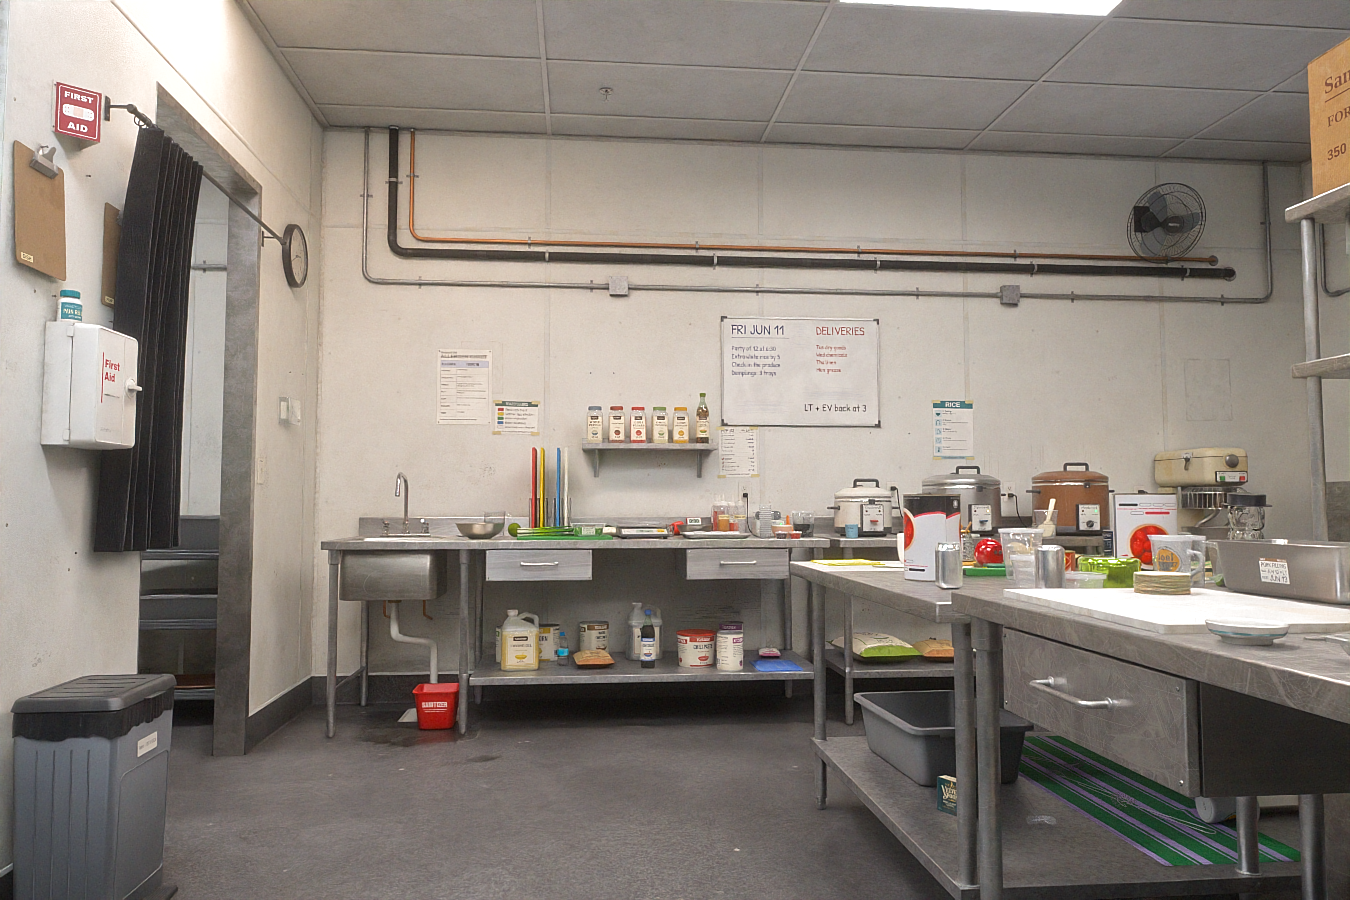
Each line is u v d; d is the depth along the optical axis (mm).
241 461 4036
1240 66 4444
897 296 5407
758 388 5286
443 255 5123
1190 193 5324
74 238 2621
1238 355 5590
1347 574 1553
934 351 5409
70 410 2472
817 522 5250
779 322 5320
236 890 2575
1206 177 5639
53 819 2261
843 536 4877
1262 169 5678
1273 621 1161
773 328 5315
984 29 4098
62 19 2555
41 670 2471
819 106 4892
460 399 5129
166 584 4927
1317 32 4124
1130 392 5510
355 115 5001
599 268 5249
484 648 5065
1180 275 5553
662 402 5238
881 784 2751
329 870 2715
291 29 4097
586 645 4895
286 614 4545
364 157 5136
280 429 4439
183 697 4454
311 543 4964
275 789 3485
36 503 2444
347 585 4332
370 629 5013
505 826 3084
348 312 5101
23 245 2346
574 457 5173
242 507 4025
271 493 4314
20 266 2369
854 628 5267
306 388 4848
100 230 2763
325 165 5134
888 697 3196
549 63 4412
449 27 4080
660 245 5263
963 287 5446
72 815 2266
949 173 5483
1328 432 5485
